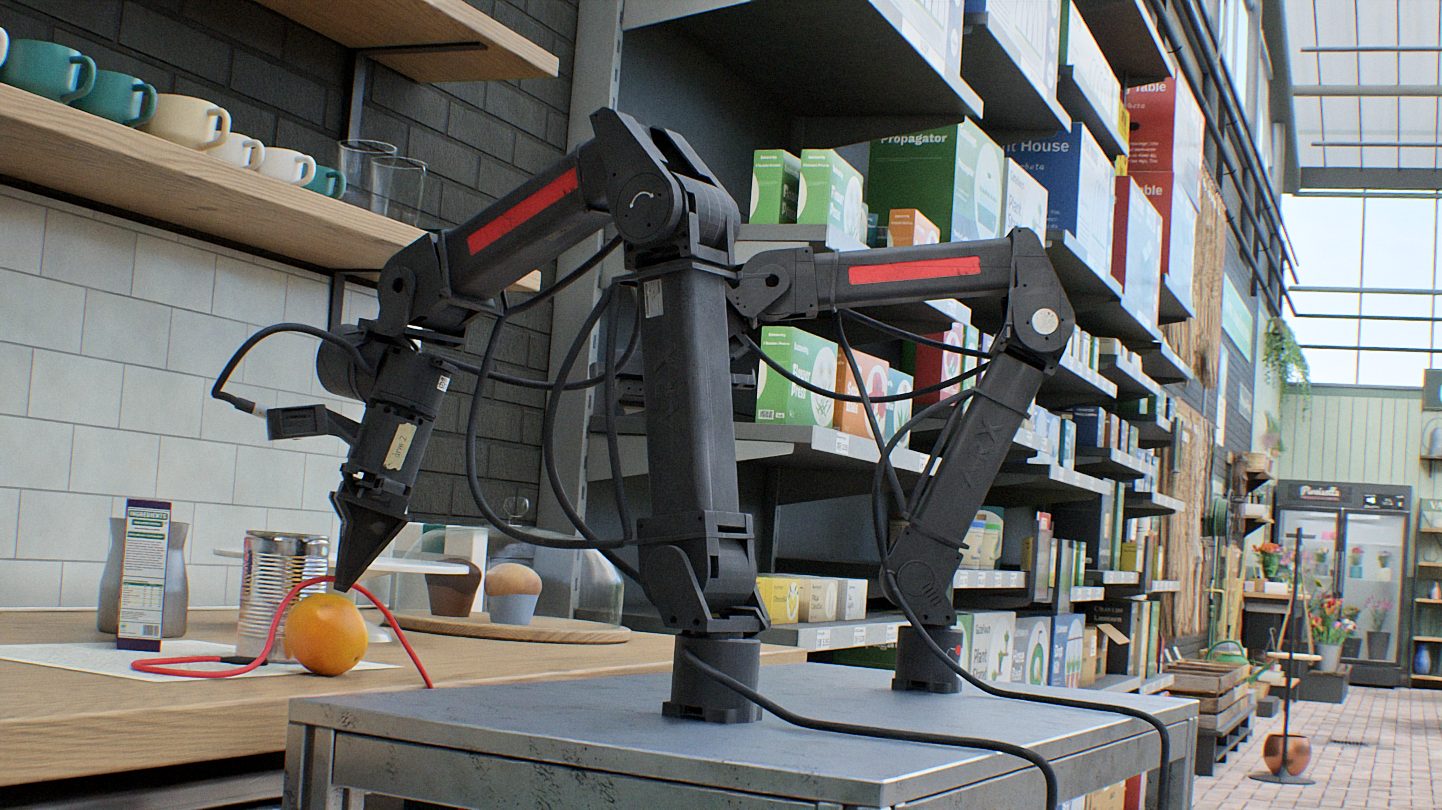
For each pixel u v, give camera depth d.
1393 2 15.671
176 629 1.696
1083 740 1.378
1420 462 17.794
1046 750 1.288
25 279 1.839
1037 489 5.574
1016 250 1.657
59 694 1.149
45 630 1.643
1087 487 5.123
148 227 2.020
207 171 1.783
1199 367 10.673
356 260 2.283
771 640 2.830
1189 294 7.176
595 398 3.052
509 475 2.885
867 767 1.058
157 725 1.133
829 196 3.037
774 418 2.899
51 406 1.886
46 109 1.562
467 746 1.127
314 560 1.529
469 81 2.704
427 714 1.165
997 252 1.674
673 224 1.296
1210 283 10.488
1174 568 9.358
